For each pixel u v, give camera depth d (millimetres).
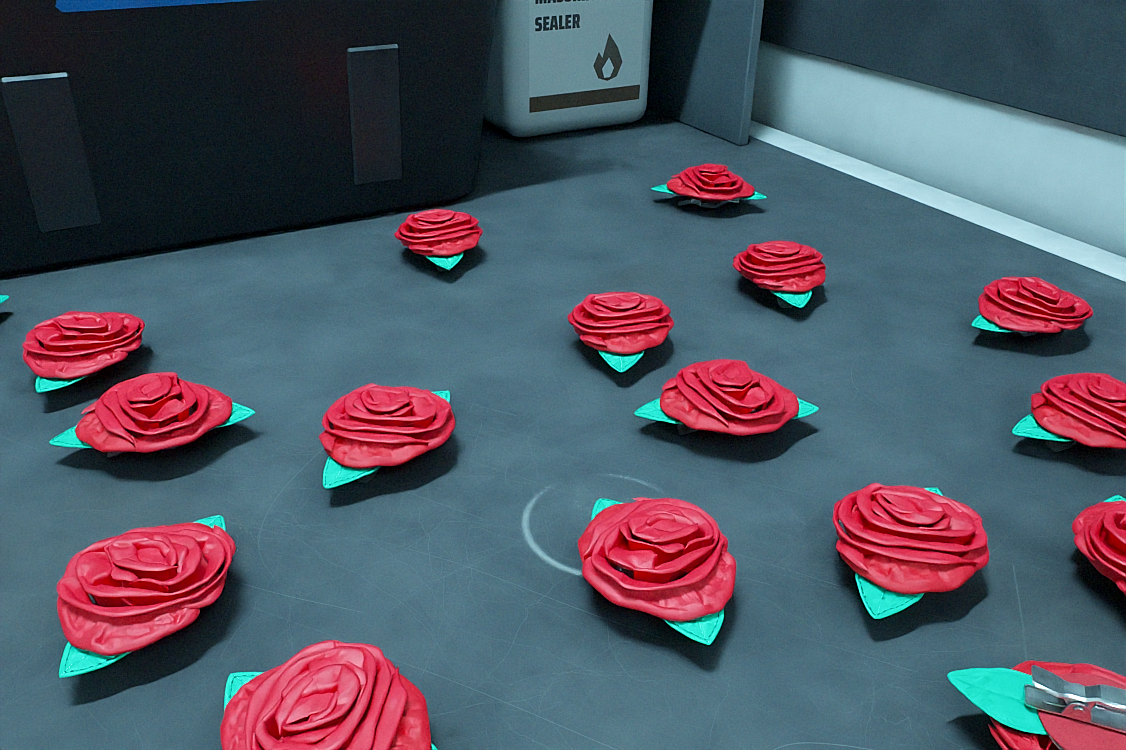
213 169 670
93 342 508
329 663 312
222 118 654
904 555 369
